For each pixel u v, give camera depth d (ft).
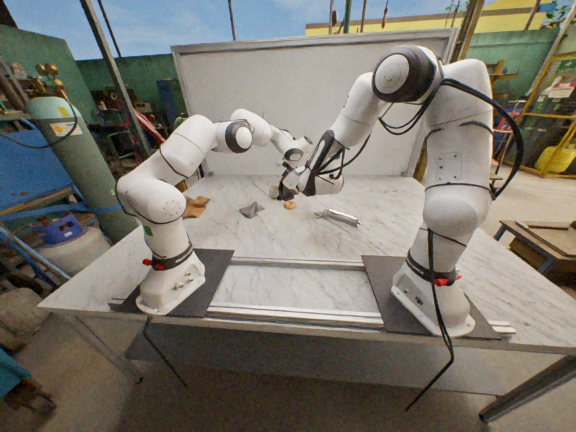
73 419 3.013
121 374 3.506
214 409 3.072
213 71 4.421
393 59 1.235
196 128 1.845
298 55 4.131
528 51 11.948
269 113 4.772
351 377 2.797
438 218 1.301
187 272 2.058
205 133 1.899
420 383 2.713
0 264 5.537
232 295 2.184
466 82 1.164
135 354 3.136
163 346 3.228
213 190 4.773
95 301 2.167
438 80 1.246
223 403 3.131
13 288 5.252
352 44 3.958
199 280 2.208
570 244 4.074
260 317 1.914
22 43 12.372
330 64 4.162
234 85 4.528
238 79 4.459
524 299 2.030
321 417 2.960
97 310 2.071
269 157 5.349
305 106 4.622
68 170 4.304
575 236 4.385
